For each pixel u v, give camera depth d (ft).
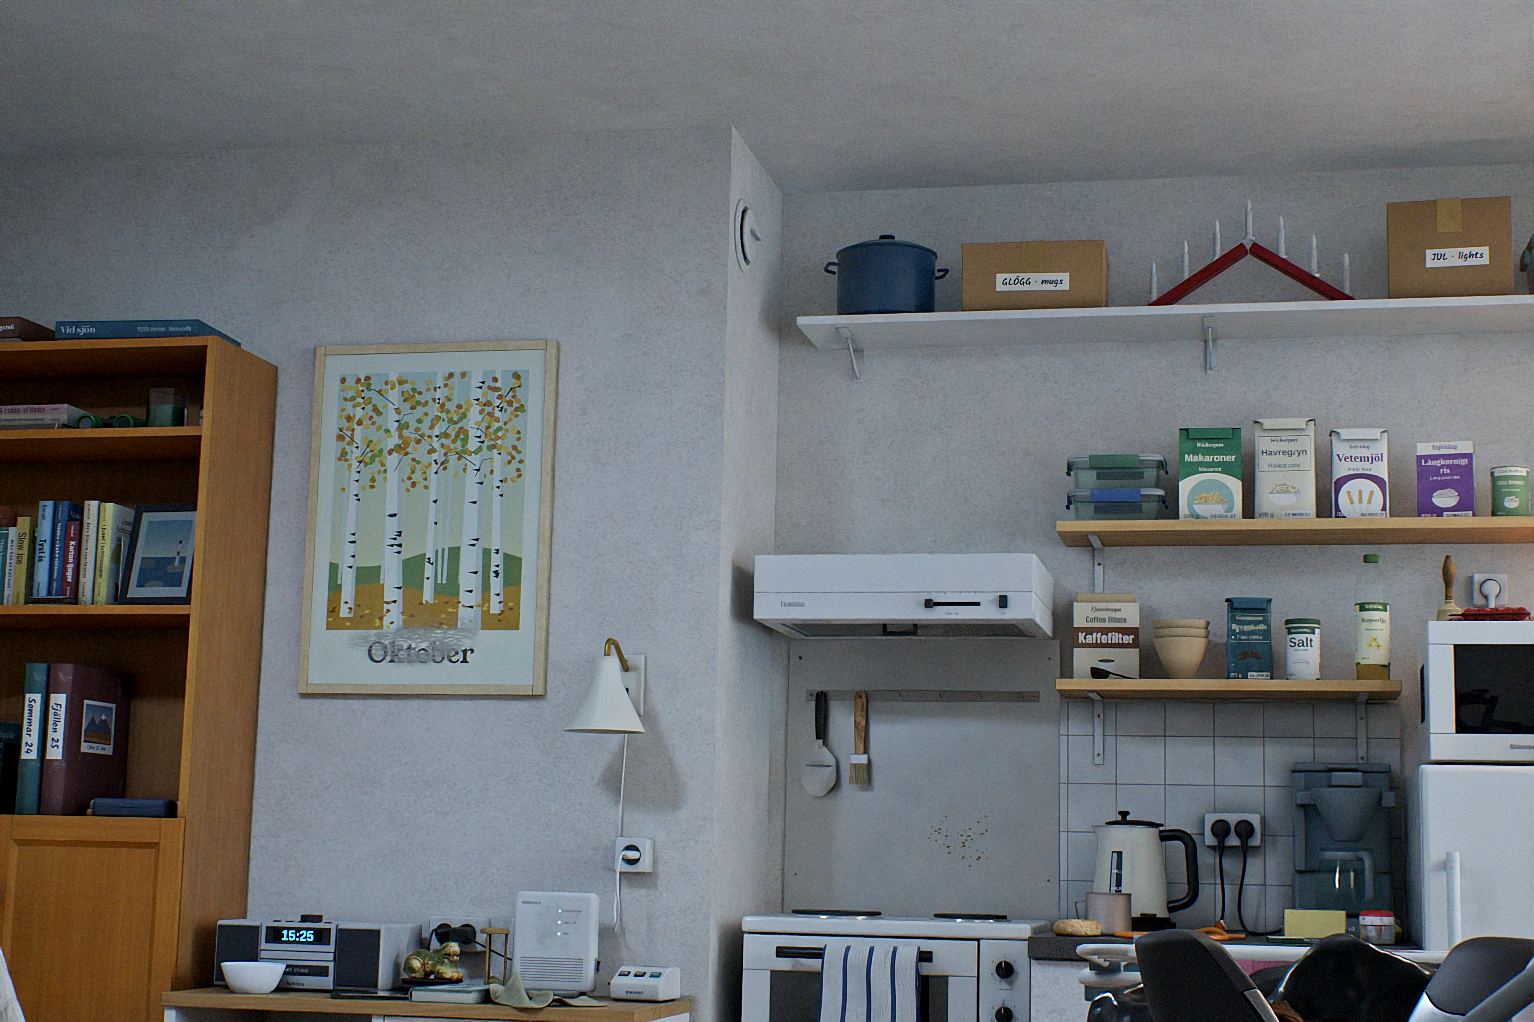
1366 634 14.726
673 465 14.888
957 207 16.402
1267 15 13.019
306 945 14.083
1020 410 16.066
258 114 15.185
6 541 15.345
